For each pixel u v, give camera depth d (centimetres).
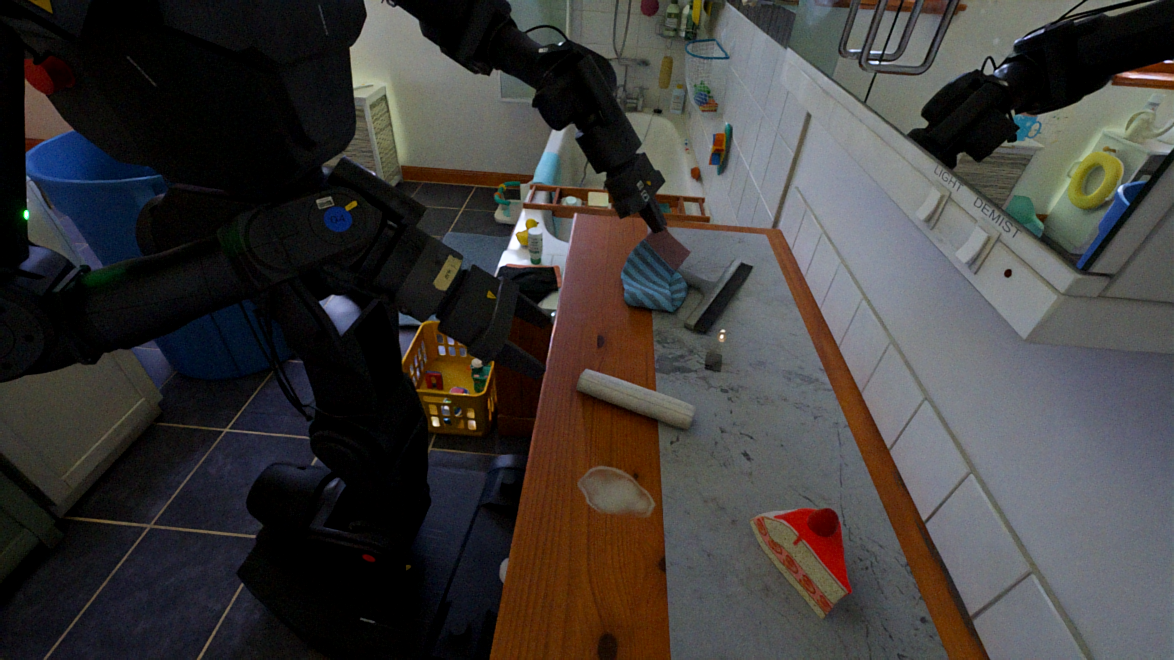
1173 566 33.1
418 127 307.3
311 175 63.9
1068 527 40.6
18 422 125.1
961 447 52.8
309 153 58.1
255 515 112.8
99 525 139.4
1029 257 28.3
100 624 120.5
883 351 67.5
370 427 86.1
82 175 162.2
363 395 81.9
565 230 240.8
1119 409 37.5
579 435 64.3
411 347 172.9
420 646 105.5
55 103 53.2
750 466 61.7
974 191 33.4
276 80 50.7
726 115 173.3
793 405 70.0
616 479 59.5
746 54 152.4
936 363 58.2
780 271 97.5
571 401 68.8
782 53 118.8
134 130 52.4
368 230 48.0
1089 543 38.8
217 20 43.2
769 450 63.7
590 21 265.1
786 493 59.0
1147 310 26.3
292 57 50.3
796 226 101.9
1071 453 40.9
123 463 155.0
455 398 158.0
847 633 47.4
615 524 55.1
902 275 66.2
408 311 53.4
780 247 105.3
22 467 126.0
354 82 286.8
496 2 84.4
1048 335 27.7
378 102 283.7
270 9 46.6
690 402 69.5
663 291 85.6
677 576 50.8
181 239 66.4
